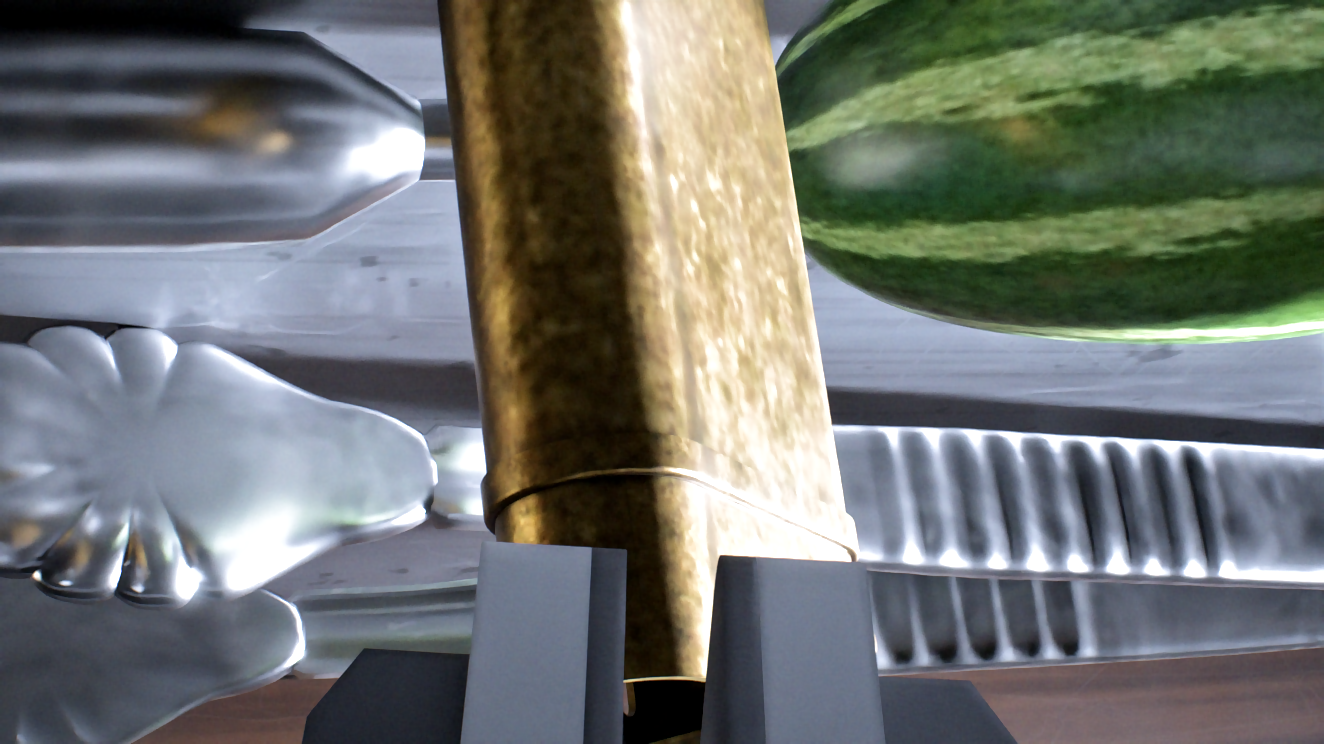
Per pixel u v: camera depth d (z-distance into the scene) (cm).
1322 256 19.5
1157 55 19.2
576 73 14.8
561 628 11.3
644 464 13.9
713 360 14.8
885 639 35.0
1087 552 32.1
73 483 25.6
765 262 15.9
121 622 32.0
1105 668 45.0
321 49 21.4
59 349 26.2
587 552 11.9
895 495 30.8
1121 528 32.5
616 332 14.2
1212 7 19.2
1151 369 32.8
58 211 20.4
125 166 20.4
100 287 26.0
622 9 15.2
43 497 25.4
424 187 25.0
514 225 14.4
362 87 21.4
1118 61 19.3
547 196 14.4
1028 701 44.2
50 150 20.1
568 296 14.2
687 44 15.9
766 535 14.8
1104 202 19.5
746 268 15.6
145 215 20.6
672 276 14.7
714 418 14.6
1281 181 19.2
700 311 14.9
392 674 11.6
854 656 11.3
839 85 20.3
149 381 26.5
